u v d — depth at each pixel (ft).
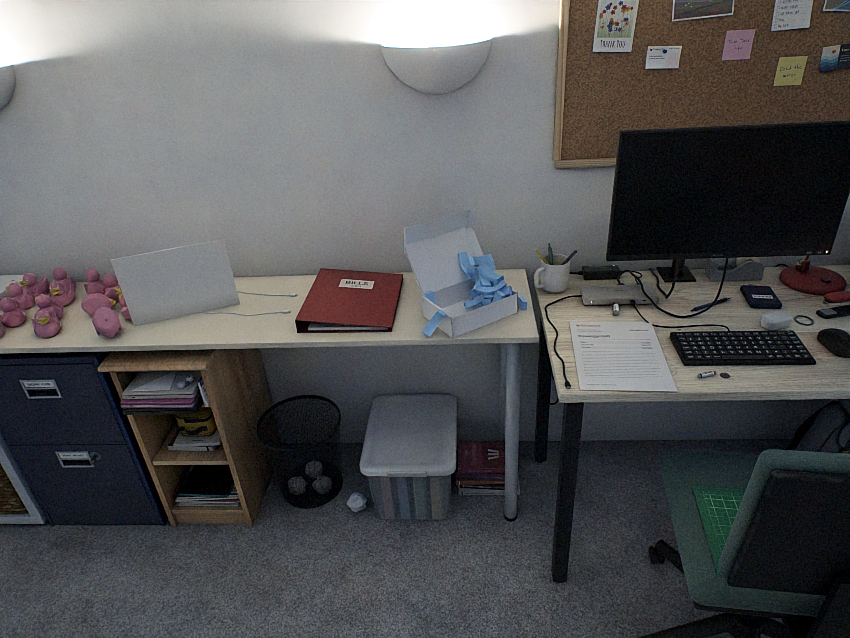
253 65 5.376
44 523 6.782
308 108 5.544
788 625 3.980
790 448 6.699
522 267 6.266
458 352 6.853
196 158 5.840
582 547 6.104
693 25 5.012
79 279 6.605
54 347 5.424
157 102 5.584
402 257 6.275
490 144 5.631
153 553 6.343
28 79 5.535
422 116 5.531
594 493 6.701
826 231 4.753
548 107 5.435
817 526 3.196
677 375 4.548
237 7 5.142
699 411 7.114
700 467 4.861
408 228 5.317
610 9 4.979
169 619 5.681
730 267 5.831
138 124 5.698
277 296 6.019
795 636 3.911
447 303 5.617
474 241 5.708
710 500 4.558
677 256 4.927
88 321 5.798
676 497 4.628
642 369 4.616
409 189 5.894
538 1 5.007
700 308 5.327
